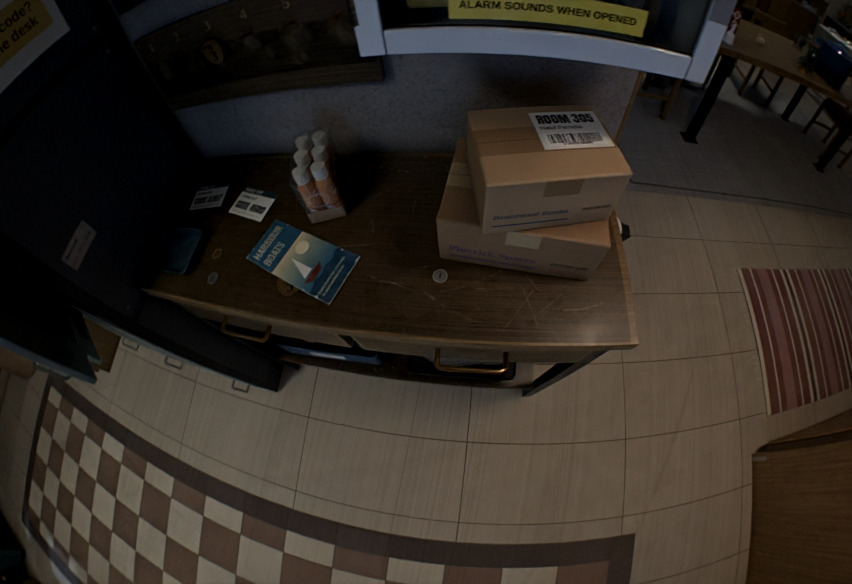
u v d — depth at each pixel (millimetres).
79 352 465
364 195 643
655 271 1343
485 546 826
